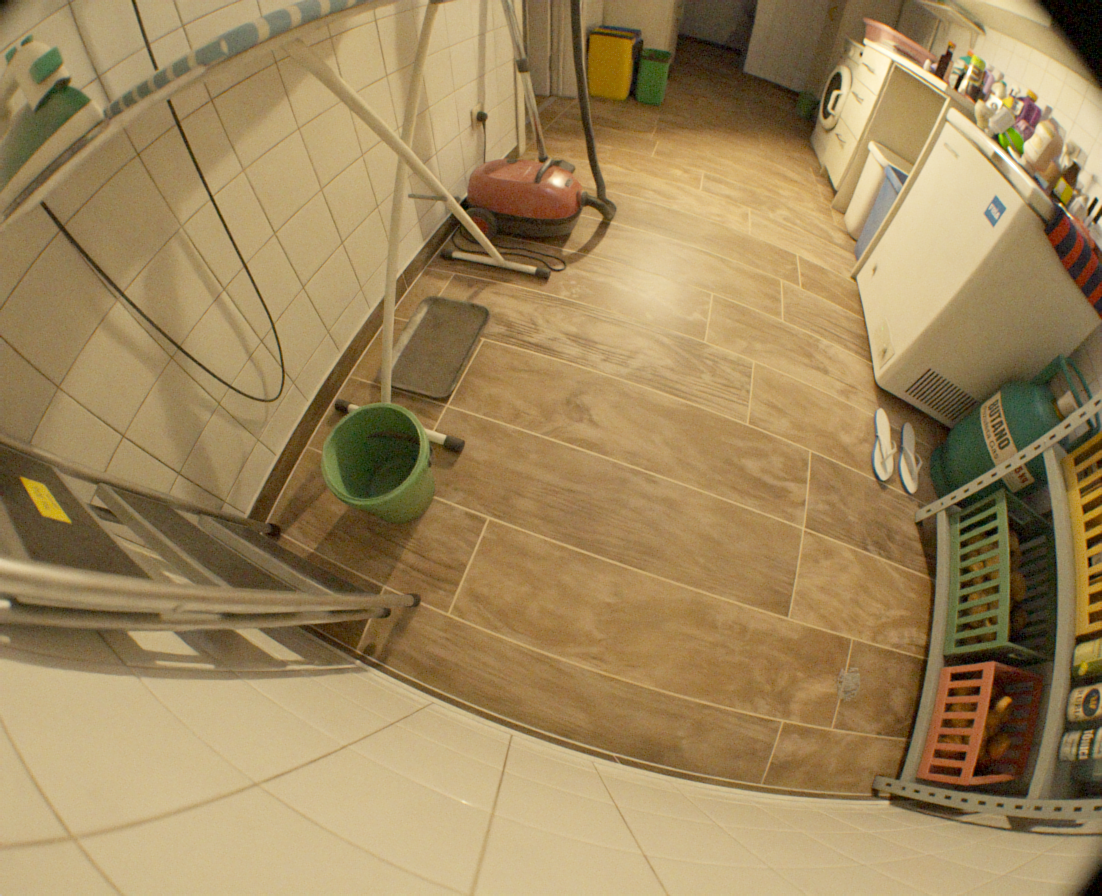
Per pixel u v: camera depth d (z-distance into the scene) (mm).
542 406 996
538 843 270
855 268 1171
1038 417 477
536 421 981
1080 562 274
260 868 118
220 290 578
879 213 1023
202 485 685
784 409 983
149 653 264
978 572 569
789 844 328
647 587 829
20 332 251
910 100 729
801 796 573
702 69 2346
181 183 403
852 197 1309
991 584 515
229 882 96
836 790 613
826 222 1360
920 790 447
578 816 358
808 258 1240
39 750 76
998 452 606
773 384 1013
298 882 123
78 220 272
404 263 1106
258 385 760
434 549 871
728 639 778
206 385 627
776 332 1086
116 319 402
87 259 307
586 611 815
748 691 732
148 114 279
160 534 379
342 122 637
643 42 1587
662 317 1102
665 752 697
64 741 97
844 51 1058
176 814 118
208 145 407
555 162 1402
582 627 803
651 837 332
